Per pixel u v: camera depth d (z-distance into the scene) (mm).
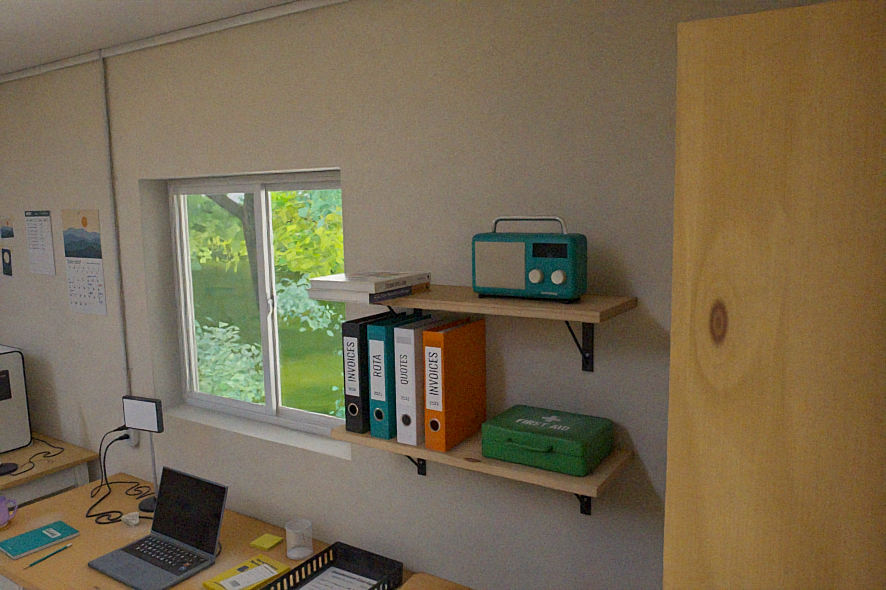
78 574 2052
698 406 722
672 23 1465
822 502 667
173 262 2697
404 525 2051
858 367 636
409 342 1660
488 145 1742
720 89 672
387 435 1735
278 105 2118
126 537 2284
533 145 1676
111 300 2746
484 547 1903
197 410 2683
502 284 1552
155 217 2624
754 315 681
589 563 1733
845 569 663
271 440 2330
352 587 1960
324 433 2360
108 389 2840
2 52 2555
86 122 2691
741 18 654
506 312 1489
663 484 1603
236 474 2451
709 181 688
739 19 655
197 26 2248
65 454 2916
